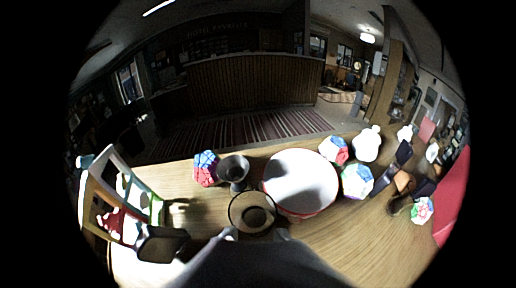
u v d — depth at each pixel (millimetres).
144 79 2224
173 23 1514
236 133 1663
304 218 181
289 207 165
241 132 1680
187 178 247
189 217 175
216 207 201
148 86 2478
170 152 1346
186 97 1925
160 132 1465
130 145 1102
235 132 1683
